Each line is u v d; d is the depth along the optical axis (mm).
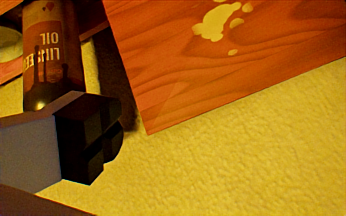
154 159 422
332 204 315
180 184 393
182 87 418
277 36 385
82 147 79
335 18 365
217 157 383
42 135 78
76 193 452
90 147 82
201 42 420
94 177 82
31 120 76
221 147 386
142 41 453
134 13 466
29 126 76
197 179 384
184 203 381
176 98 419
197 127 411
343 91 351
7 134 73
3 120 76
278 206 334
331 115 347
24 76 398
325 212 315
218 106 397
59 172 82
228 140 385
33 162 78
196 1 433
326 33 366
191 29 428
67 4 458
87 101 87
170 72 428
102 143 88
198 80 412
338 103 349
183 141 412
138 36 456
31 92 374
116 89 497
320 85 364
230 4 414
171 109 419
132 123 459
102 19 501
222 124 397
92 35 564
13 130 74
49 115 79
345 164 324
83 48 560
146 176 417
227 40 407
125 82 494
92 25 506
